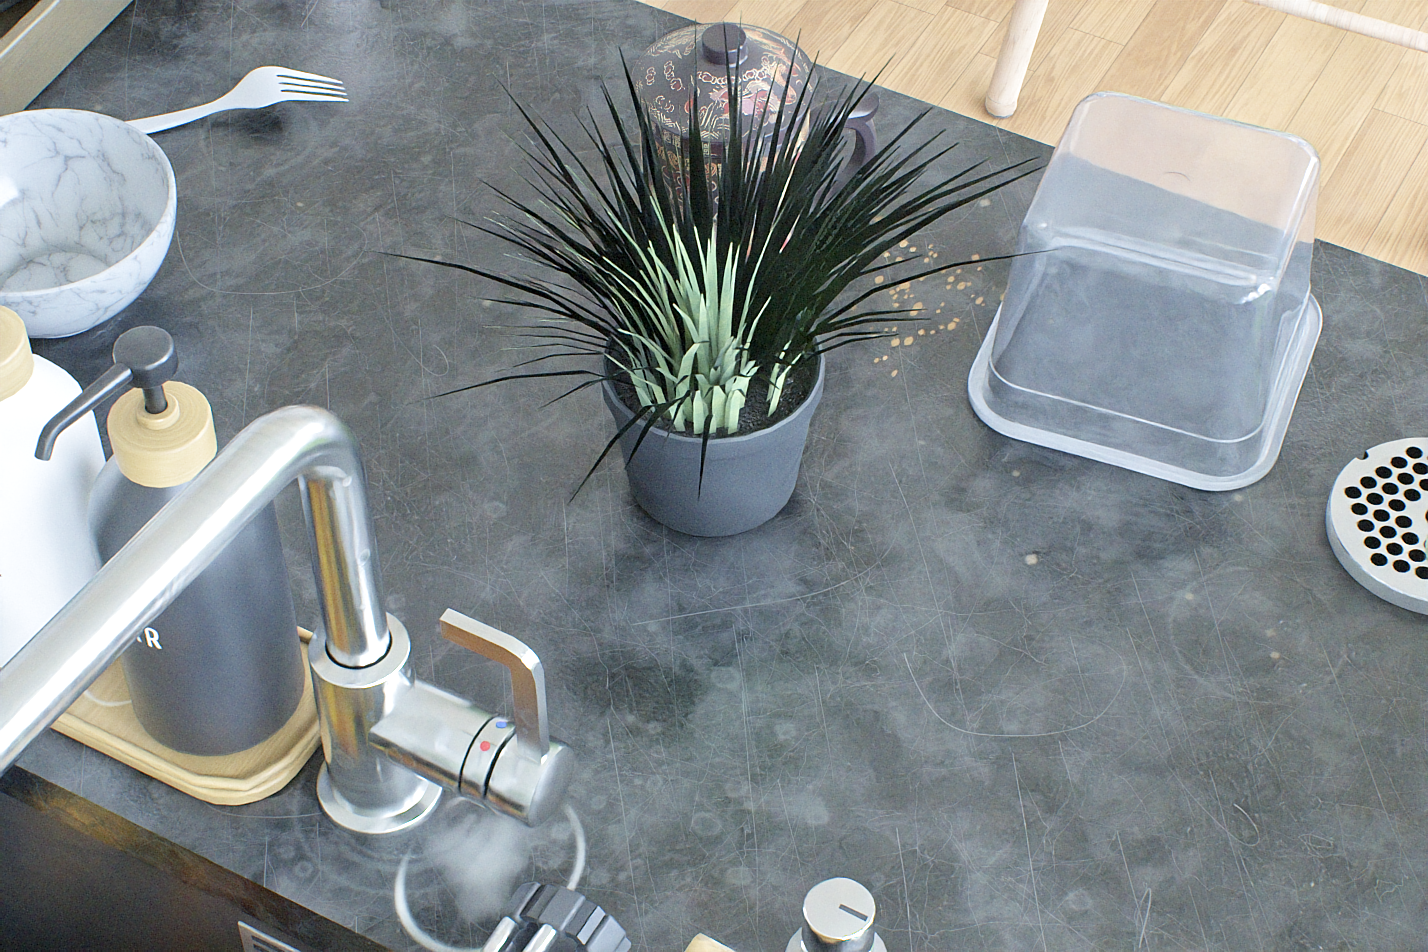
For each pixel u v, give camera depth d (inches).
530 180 55.64
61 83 57.65
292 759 45.48
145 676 44.19
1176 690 46.98
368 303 53.27
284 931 45.10
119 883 47.29
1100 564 48.86
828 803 45.41
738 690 46.98
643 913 43.99
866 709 46.71
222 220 54.84
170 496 41.67
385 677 42.44
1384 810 45.33
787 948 43.40
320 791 45.31
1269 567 48.82
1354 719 46.57
